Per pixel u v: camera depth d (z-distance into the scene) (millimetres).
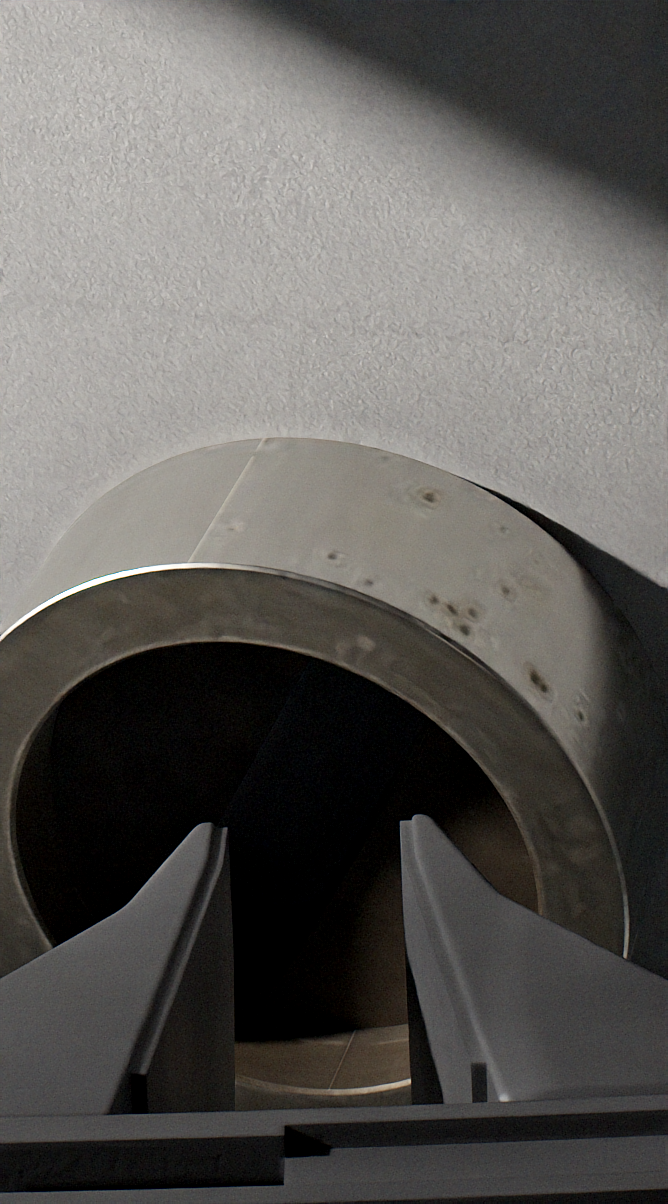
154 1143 207
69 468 340
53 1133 209
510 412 320
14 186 328
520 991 234
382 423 325
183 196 322
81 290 331
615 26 299
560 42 302
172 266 326
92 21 317
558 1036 223
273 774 348
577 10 300
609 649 318
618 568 323
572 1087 212
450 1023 235
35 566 347
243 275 323
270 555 308
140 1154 207
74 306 332
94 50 319
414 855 276
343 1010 338
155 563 310
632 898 310
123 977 243
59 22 319
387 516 315
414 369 321
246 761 329
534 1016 228
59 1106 214
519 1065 217
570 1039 222
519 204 310
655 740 320
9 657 320
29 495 343
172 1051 237
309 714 343
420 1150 206
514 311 315
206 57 315
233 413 331
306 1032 339
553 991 233
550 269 312
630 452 317
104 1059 224
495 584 312
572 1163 202
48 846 337
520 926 251
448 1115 208
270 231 320
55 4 318
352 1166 204
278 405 328
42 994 240
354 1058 334
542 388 317
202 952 259
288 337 325
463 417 322
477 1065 220
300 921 350
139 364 332
